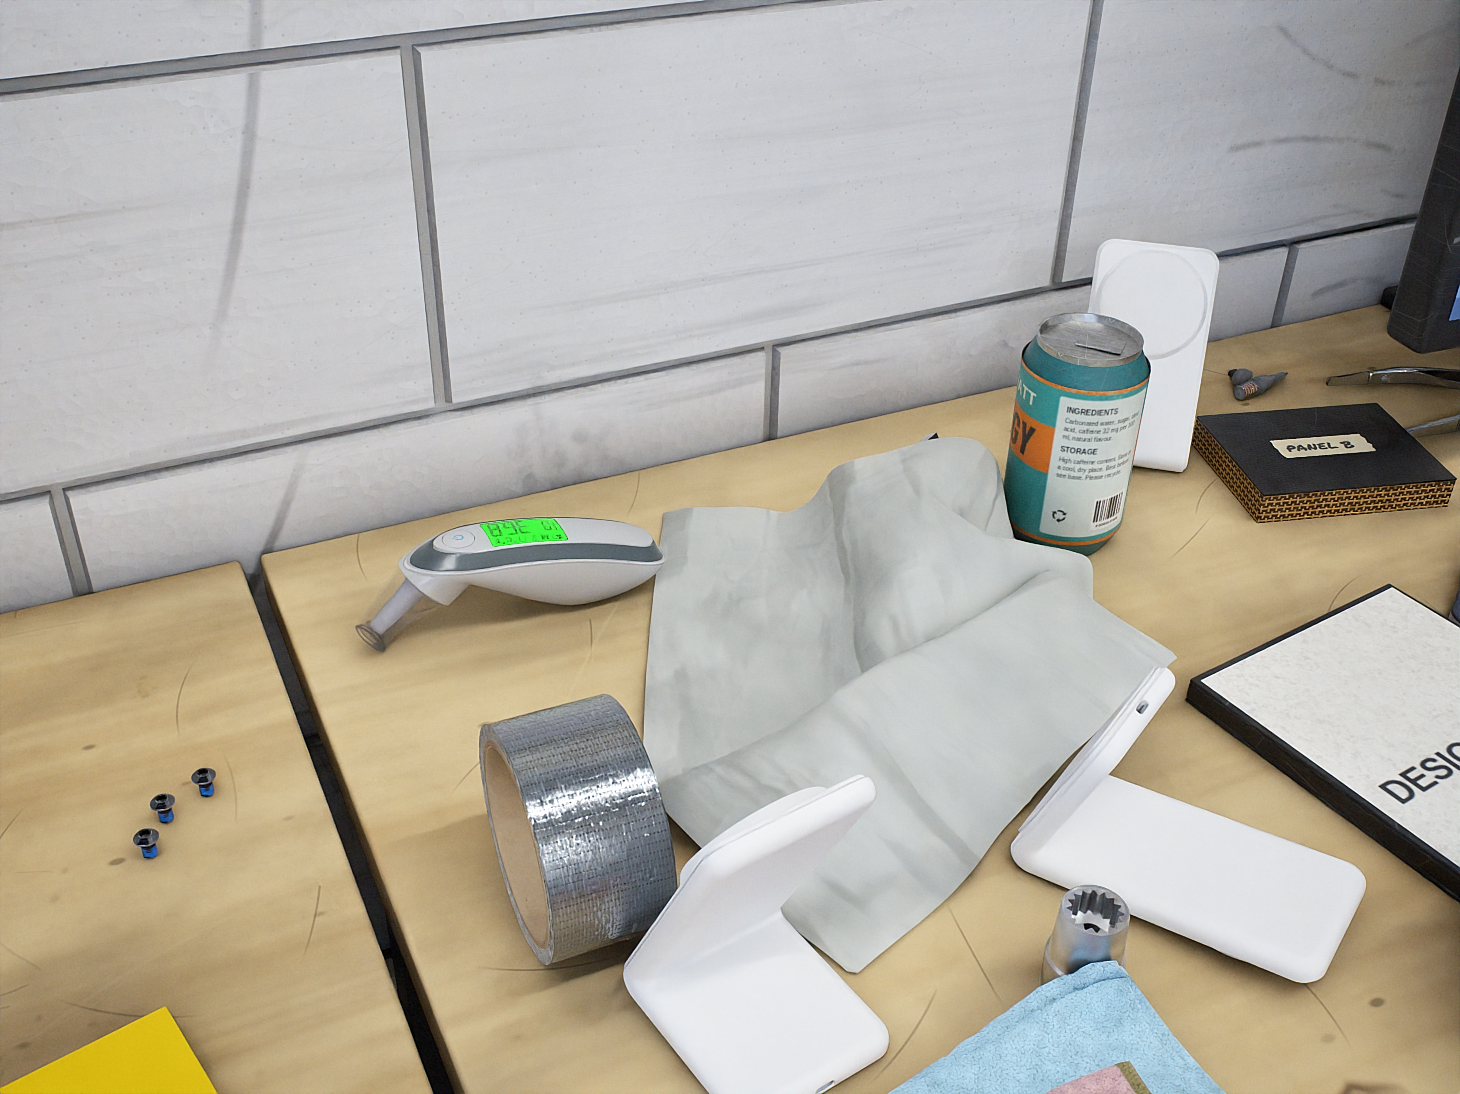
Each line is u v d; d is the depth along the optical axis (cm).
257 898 63.2
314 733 92.8
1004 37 87.1
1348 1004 59.8
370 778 69.2
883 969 60.8
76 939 61.2
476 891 63.8
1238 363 104.0
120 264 72.6
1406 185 107.7
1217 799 69.1
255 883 63.9
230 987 59.4
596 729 57.9
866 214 89.4
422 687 74.5
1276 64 96.8
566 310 84.2
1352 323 109.5
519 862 63.0
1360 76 100.4
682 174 82.9
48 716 72.1
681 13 78.8
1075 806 62.0
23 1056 56.6
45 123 67.9
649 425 90.6
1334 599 81.9
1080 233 97.1
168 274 73.8
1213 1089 55.8
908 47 84.7
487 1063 56.8
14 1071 56.0
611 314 85.6
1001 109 89.6
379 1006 58.8
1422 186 108.5
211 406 78.3
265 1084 55.9
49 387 74.2
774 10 80.3
